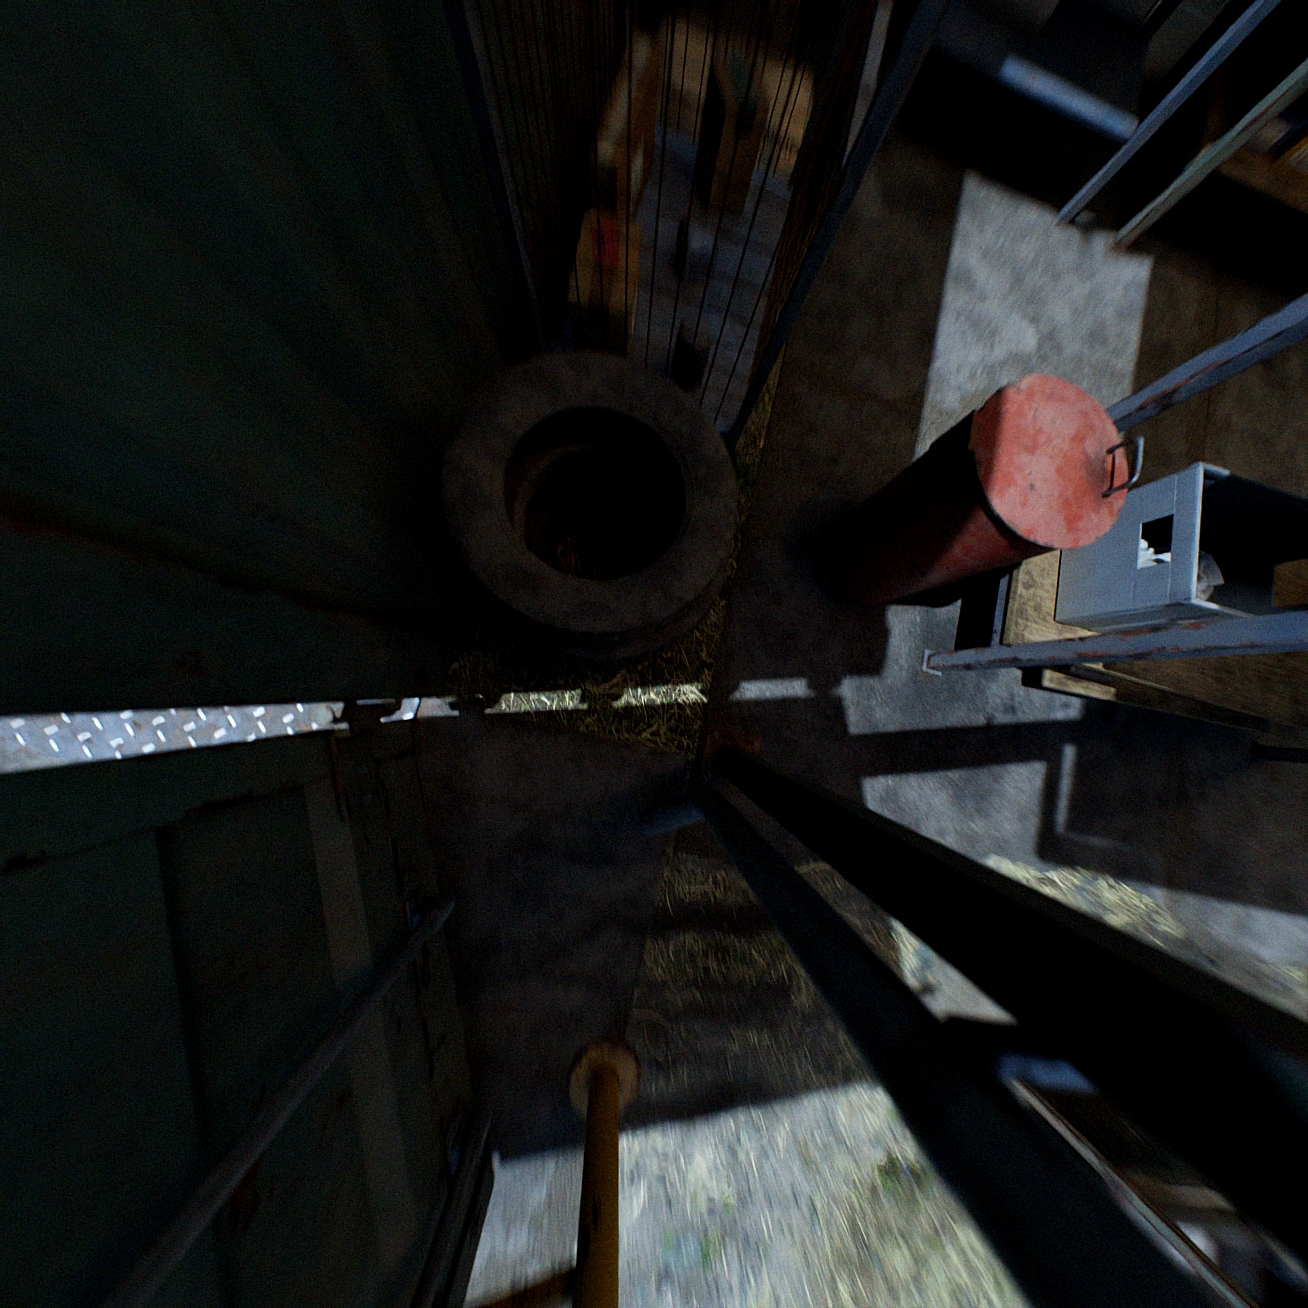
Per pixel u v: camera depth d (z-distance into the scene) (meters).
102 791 0.322
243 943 0.435
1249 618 0.492
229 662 0.372
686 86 0.913
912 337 1.077
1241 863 1.105
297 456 0.399
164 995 0.339
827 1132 0.888
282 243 0.335
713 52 0.374
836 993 0.266
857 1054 0.914
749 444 0.989
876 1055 0.224
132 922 0.328
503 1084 0.800
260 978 0.445
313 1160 0.464
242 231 0.313
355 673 0.551
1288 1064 0.136
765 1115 0.874
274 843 0.494
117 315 0.258
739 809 0.912
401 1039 0.608
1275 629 0.470
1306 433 1.268
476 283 0.634
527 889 0.834
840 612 0.985
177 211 0.283
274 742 0.487
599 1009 0.836
